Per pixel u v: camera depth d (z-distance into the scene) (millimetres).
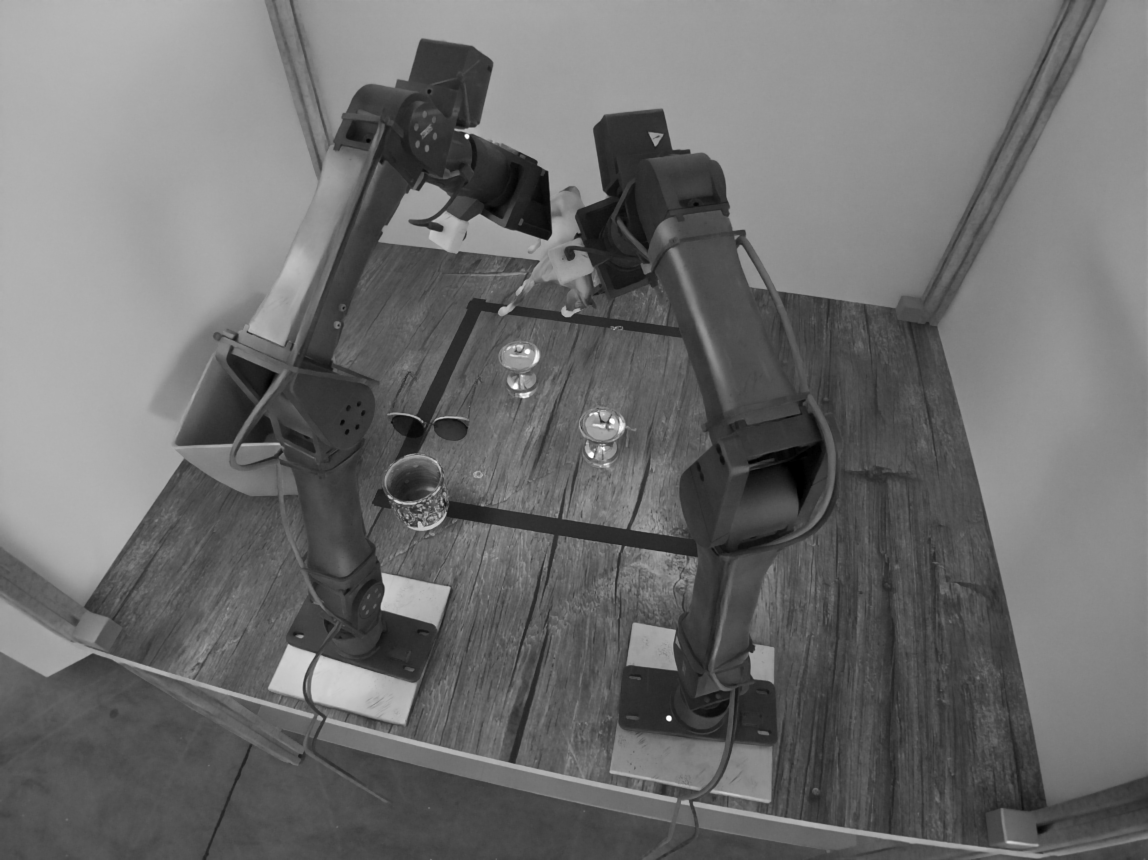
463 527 908
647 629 798
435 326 1191
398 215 1309
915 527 908
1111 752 582
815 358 1140
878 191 1064
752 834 1142
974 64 878
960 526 909
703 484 449
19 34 596
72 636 755
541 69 1023
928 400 1074
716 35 930
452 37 1008
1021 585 801
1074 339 765
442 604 818
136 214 811
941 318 1187
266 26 991
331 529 612
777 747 714
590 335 1176
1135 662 577
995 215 1008
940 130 963
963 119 941
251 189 1040
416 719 734
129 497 878
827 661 780
